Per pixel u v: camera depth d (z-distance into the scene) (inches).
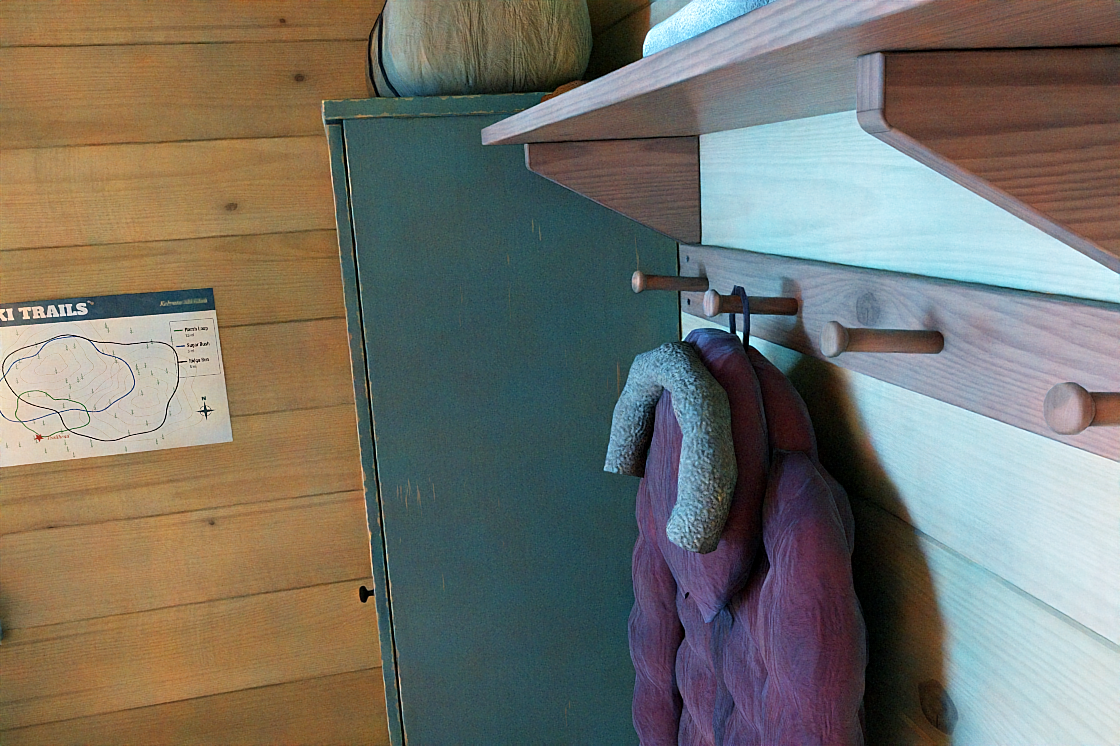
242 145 65.92
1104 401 17.48
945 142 15.49
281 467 70.93
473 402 47.65
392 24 46.57
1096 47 15.88
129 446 67.79
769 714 30.60
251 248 67.37
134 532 69.21
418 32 45.69
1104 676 22.92
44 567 68.13
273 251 67.78
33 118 62.44
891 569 31.90
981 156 15.70
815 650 28.16
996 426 25.88
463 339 46.89
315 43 65.80
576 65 48.44
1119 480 21.84
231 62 64.72
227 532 70.89
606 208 47.39
